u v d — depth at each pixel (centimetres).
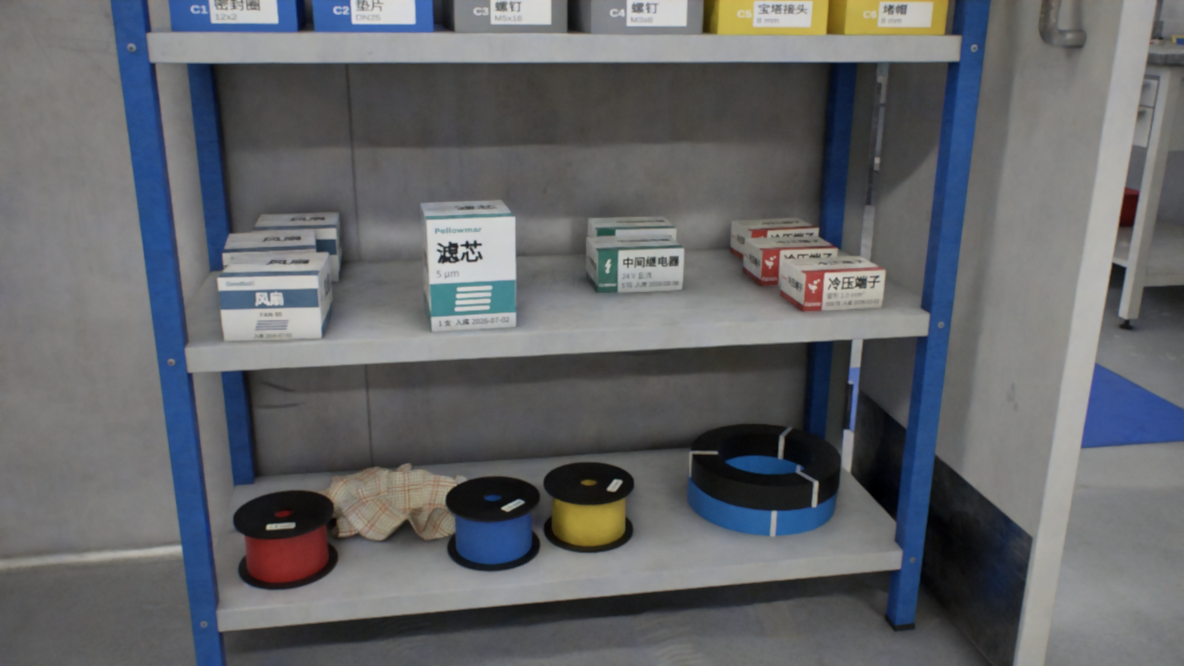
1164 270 324.9
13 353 176.9
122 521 189.6
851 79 184.1
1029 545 150.1
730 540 169.7
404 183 179.7
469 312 144.3
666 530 172.7
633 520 175.9
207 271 178.4
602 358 196.5
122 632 169.4
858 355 303.4
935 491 176.8
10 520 185.8
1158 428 253.0
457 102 177.1
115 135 169.1
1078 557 194.9
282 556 154.4
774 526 170.6
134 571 187.2
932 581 179.3
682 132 185.7
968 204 162.3
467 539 161.1
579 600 179.5
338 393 189.3
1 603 177.2
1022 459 151.0
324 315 143.5
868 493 186.4
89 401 181.7
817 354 199.8
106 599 178.6
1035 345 146.5
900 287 168.6
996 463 157.9
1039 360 145.8
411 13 133.5
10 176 168.2
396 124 176.4
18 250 171.9
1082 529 205.2
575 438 200.6
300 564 155.9
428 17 134.1
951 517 171.8
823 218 192.8
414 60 130.6
